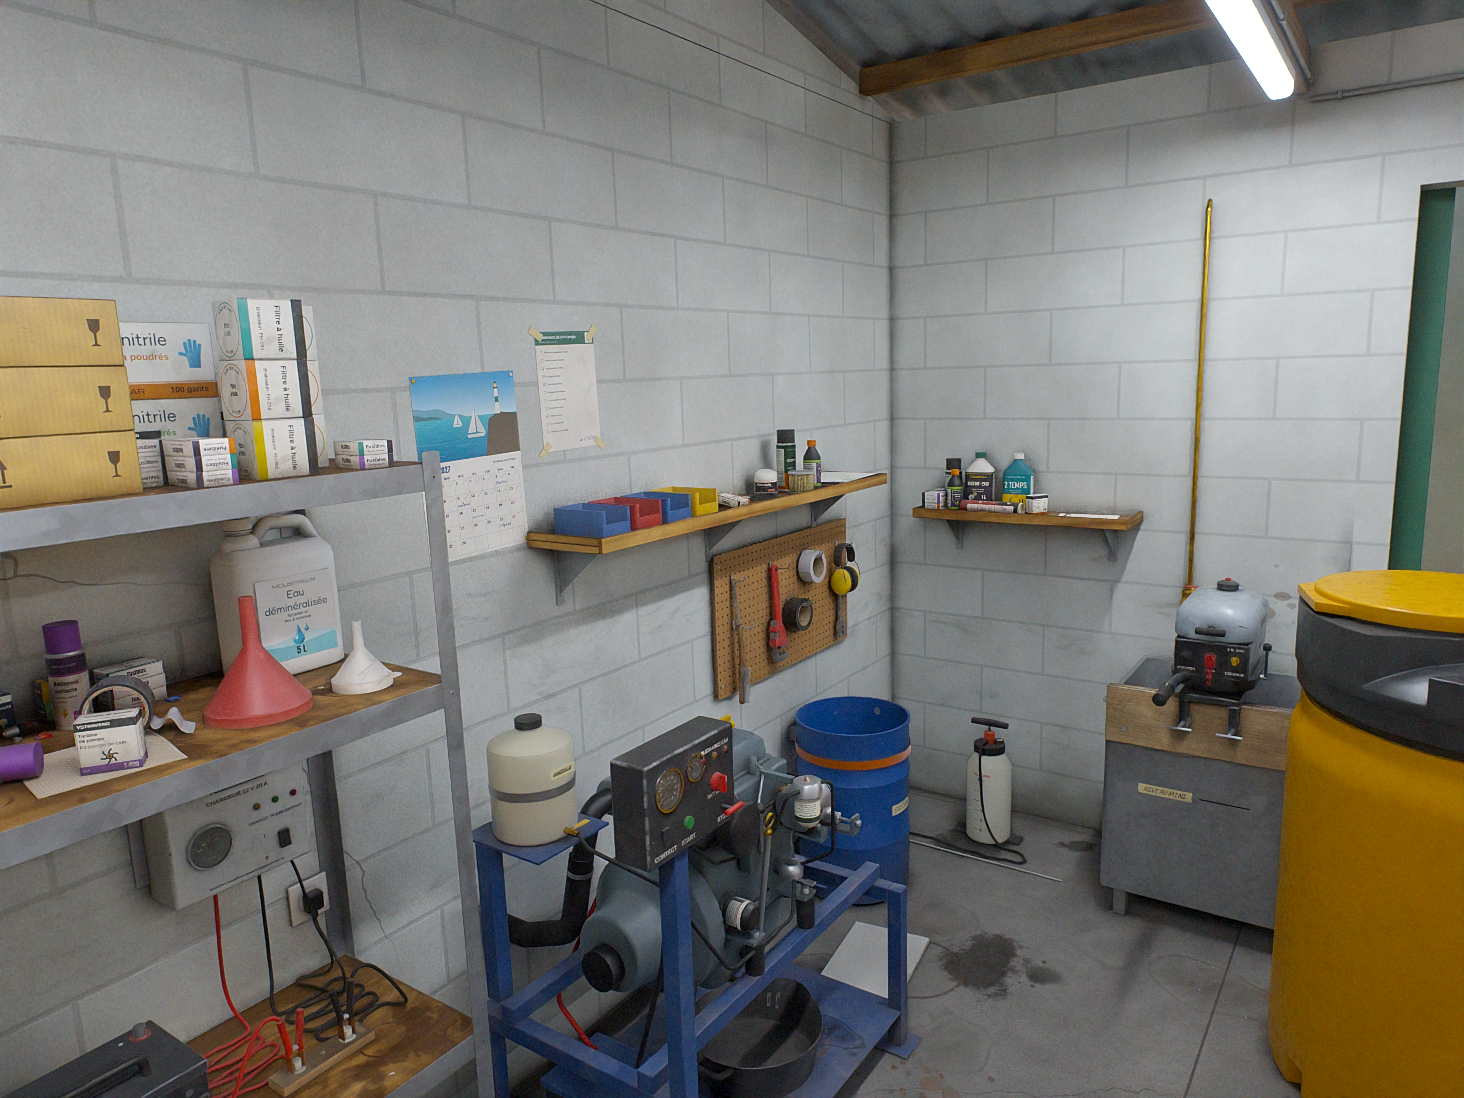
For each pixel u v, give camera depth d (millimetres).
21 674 1580
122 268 1657
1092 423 3626
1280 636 3389
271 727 1522
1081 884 3477
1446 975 2074
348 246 1996
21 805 1264
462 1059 1818
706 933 2091
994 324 3771
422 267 2145
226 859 1784
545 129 2405
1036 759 3966
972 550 3973
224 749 1436
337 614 1857
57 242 1576
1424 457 3217
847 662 3922
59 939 1655
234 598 1710
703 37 2880
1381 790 2144
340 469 1606
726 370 3099
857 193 3702
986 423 3853
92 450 1284
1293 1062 2489
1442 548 4451
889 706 3576
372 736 2130
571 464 2566
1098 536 3681
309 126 1908
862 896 3368
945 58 3451
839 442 3733
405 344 2124
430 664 2243
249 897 1927
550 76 2406
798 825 2306
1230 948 3074
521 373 2401
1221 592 3030
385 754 2161
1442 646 2106
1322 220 3124
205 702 1653
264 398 1461
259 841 1834
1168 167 3346
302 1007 1924
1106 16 3142
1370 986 2211
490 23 2245
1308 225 3147
